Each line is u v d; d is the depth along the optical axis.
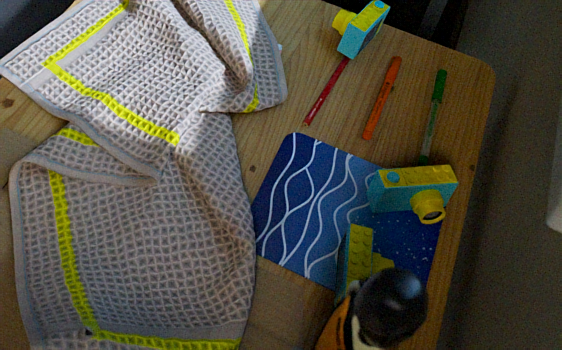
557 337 0.435
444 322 0.758
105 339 0.535
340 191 0.757
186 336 0.591
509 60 0.993
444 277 0.699
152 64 0.841
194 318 0.622
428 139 0.822
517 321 0.521
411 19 2.122
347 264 0.648
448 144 0.820
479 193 0.840
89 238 0.682
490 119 0.960
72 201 0.714
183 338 0.587
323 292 0.676
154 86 0.810
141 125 0.775
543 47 0.803
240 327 0.616
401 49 0.926
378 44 0.929
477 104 0.869
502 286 0.595
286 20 0.945
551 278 0.485
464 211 0.756
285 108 0.836
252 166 0.772
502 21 1.216
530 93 0.777
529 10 0.990
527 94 0.790
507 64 0.997
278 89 0.836
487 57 1.226
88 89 0.823
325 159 0.785
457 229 0.739
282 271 0.688
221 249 0.689
